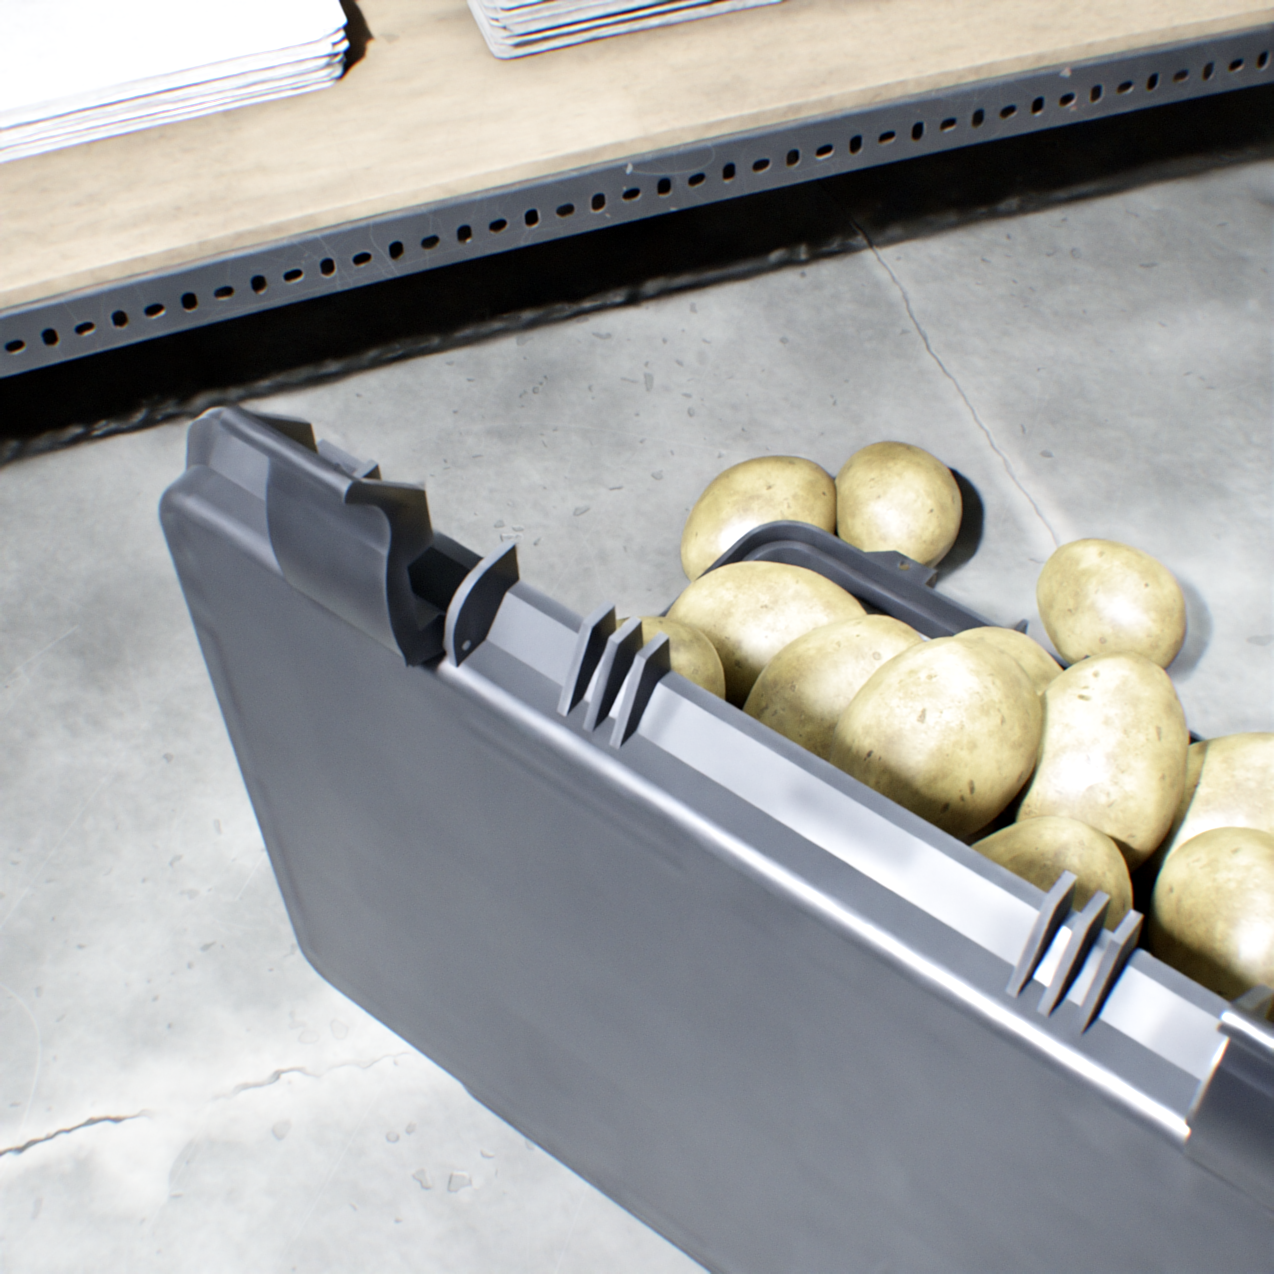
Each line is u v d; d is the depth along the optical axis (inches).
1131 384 49.44
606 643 21.35
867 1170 22.85
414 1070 38.13
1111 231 53.30
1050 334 50.72
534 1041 27.25
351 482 19.20
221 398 50.42
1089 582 41.74
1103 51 45.68
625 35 46.07
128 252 41.71
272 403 50.21
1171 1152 18.22
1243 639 44.07
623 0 45.32
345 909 28.91
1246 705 42.90
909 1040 20.18
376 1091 37.87
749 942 21.13
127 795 42.57
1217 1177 17.23
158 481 48.61
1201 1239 18.87
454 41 46.22
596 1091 26.92
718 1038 23.21
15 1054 38.61
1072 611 41.99
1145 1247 19.70
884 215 54.03
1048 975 19.03
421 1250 35.76
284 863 29.41
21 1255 35.88
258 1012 39.06
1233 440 48.06
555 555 46.49
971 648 30.68
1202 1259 19.10
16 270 41.53
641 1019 24.33
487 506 47.58
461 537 46.98
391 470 48.49
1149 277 52.04
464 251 44.07
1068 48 45.31
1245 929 28.65
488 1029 28.15
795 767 20.33
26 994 39.48
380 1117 37.51
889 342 50.73
